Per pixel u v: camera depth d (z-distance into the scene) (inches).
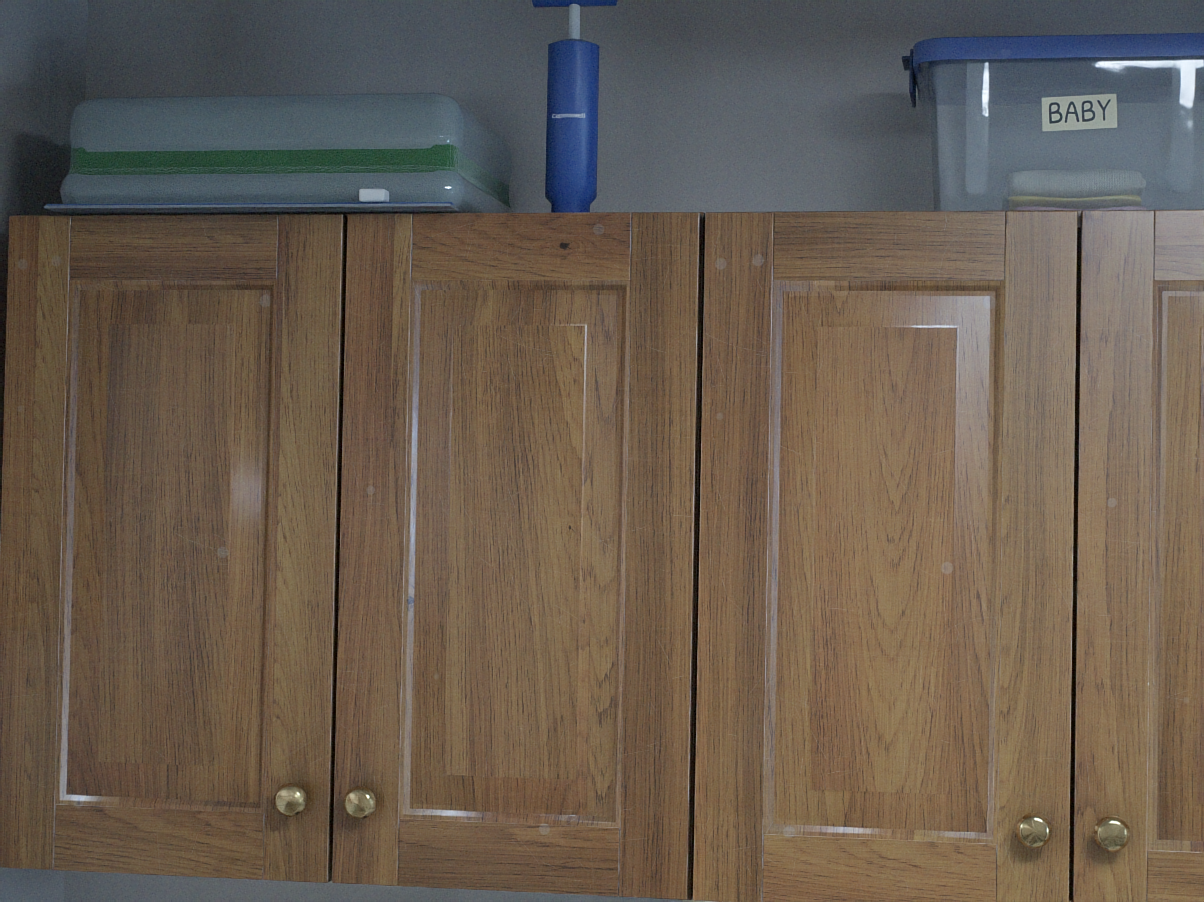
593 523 91.09
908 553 88.80
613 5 95.62
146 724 93.86
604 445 91.20
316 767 92.52
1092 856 87.16
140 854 93.67
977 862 87.90
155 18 108.18
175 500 93.99
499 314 92.04
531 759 91.06
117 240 94.79
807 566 89.52
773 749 89.65
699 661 90.00
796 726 89.44
